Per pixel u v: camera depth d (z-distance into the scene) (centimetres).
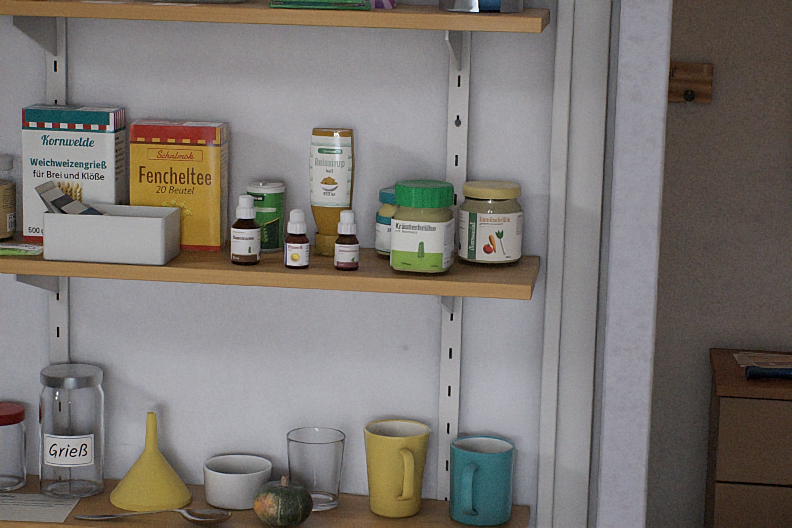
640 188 147.5
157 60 239.8
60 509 236.8
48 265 225.3
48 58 240.4
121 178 237.5
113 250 224.4
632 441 151.3
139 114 241.4
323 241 232.8
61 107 236.9
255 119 239.6
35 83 242.4
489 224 227.1
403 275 222.1
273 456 247.6
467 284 219.1
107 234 224.1
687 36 380.1
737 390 359.9
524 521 236.8
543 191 236.5
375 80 236.6
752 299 388.3
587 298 236.7
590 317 237.1
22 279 230.7
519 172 236.4
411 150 237.7
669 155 385.0
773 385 360.8
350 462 246.4
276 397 246.1
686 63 379.9
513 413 242.3
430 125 236.8
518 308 239.7
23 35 241.5
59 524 231.4
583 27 230.5
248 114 239.6
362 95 237.2
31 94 242.8
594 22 230.3
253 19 216.6
